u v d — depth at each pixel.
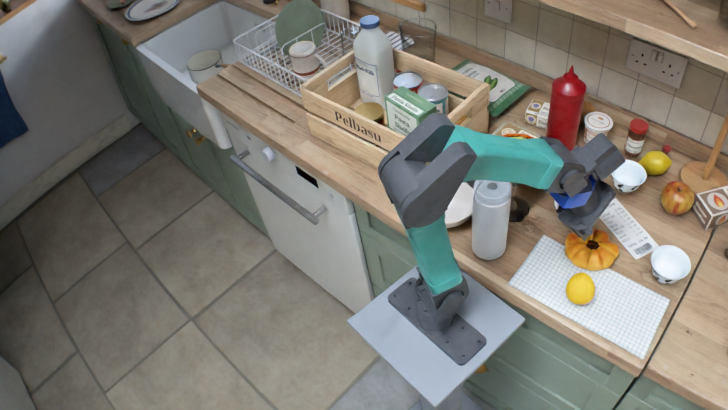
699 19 0.912
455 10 1.539
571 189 0.799
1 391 1.264
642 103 1.305
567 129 1.243
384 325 0.944
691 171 1.228
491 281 1.040
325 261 1.729
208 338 1.882
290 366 1.809
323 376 1.784
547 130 1.288
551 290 1.013
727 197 1.115
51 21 2.138
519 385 1.358
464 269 1.082
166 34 1.929
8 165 2.180
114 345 1.814
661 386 0.959
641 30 0.901
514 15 1.412
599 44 1.291
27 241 2.179
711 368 0.869
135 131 2.812
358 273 1.584
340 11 1.746
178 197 2.429
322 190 1.381
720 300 0.977
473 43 1.570
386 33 1.718
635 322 0.952
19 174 2.261
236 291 2.044
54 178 2.467
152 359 1.788
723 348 0.897
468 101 1.203
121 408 1.613
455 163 0.629
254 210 2.047
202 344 1.857
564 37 1.348
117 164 2.606
